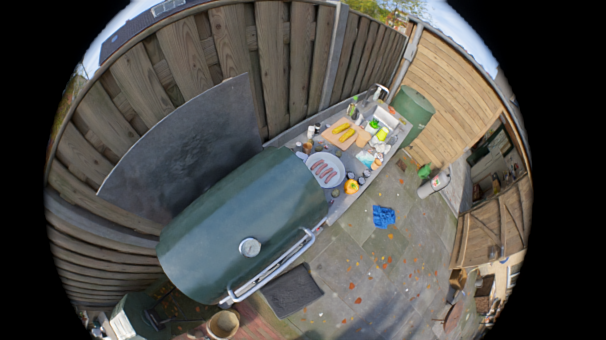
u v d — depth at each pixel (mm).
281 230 550
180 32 195
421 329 955
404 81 1418
